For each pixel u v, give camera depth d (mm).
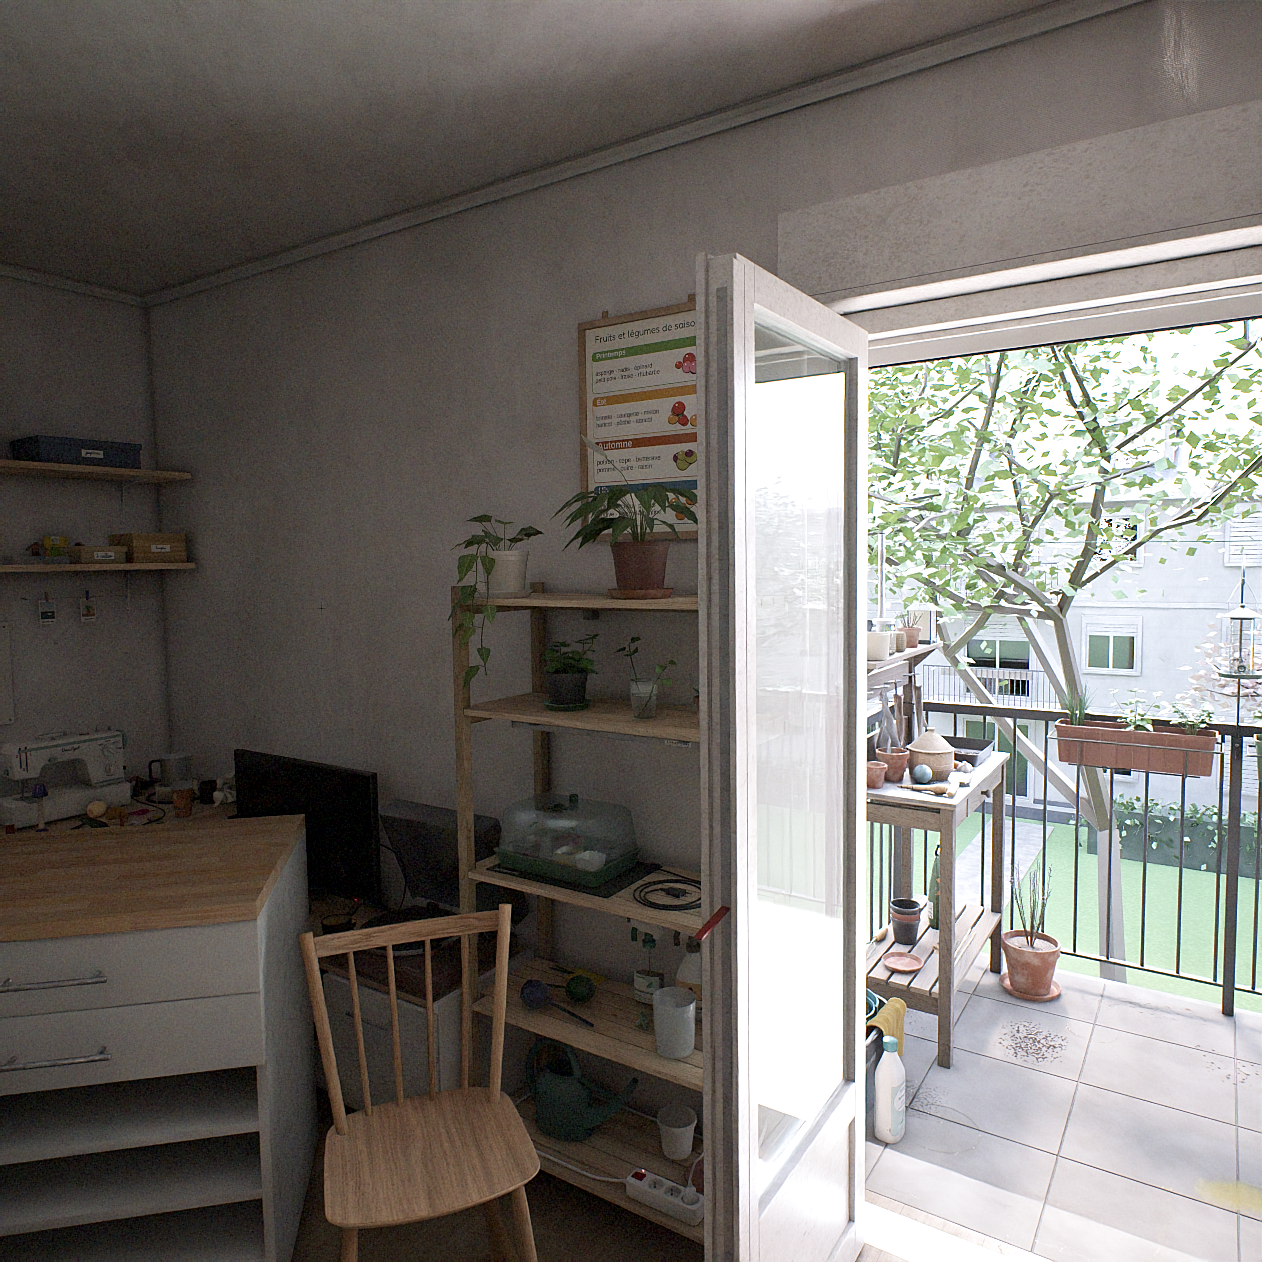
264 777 3088
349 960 1966
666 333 2260
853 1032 2005
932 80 1878
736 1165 1489
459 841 2305
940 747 3038
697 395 1466
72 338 3324
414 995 2353
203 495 3427
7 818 2989
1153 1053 2889
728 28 1785
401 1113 1940
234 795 3305
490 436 2614
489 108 2088
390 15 1726
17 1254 1938
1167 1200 2236
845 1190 2015
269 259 3067
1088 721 3271
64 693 3335
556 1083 2326
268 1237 1915
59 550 3230
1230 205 1521
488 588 2175
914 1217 2192
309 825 2969
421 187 2525
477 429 2640
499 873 2282
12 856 2135
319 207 2657
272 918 1989
